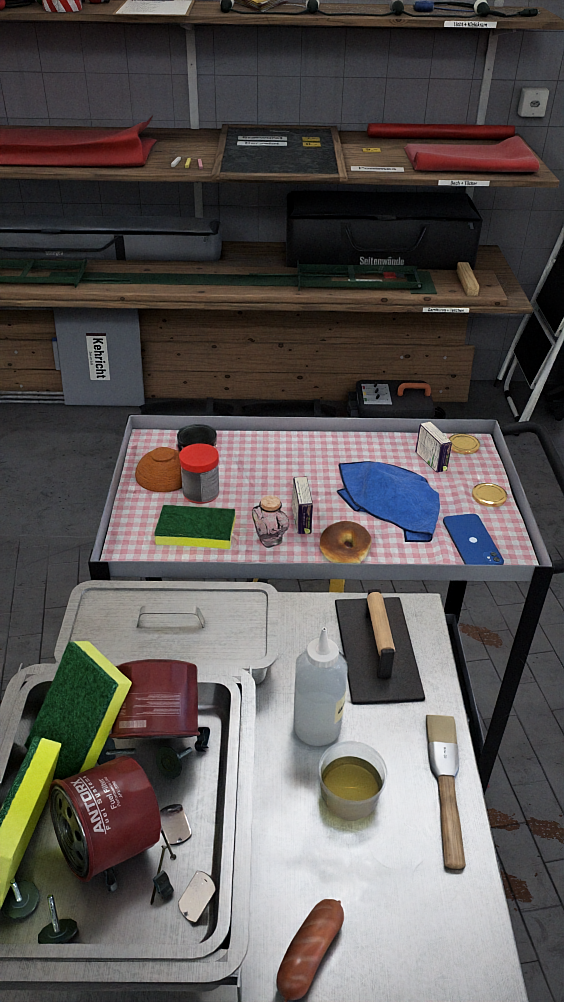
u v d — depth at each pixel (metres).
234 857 0.812
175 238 3.002
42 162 2.558
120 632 1.211
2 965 0.730
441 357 3.364
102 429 3.271
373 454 1.740
